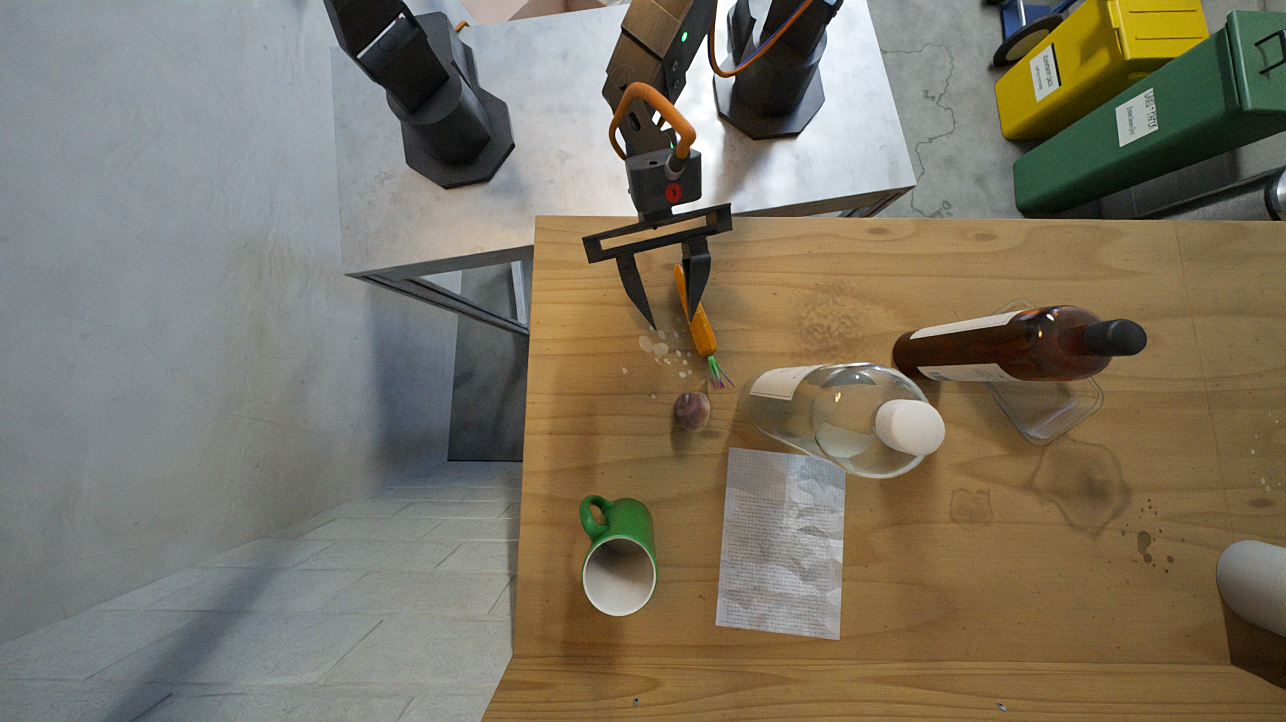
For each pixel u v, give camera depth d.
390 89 0.379
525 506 0.368
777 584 0.357
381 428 0.921
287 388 0.679
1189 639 0.351
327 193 0.760
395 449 0.973
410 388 1.033
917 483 0.370
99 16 0.443
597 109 0.506
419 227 0.484
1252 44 0.820
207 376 0.555
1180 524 0.364
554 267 0.401
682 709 0.294
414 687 0.333
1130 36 1.005
